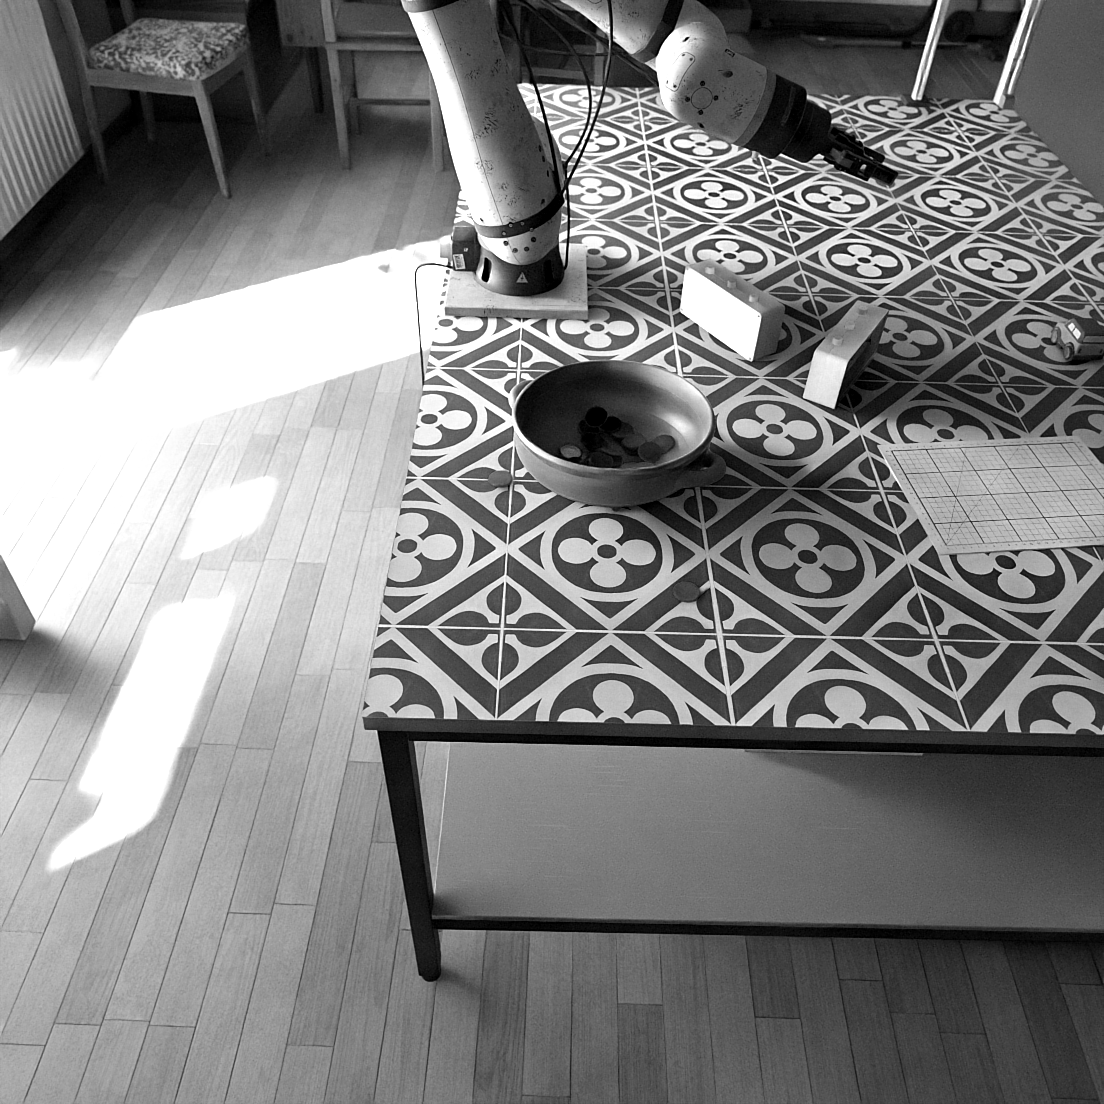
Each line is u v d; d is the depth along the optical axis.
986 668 1.058
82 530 2.180
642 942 1.537
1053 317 1.615
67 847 1.624
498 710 0.997
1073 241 1.824
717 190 1.940
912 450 1.334
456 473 1.271
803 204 1.905
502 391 1.410
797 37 4.857
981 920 1.343
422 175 3.626
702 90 1.259
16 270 3.018
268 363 2.688
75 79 3.472
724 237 1.790
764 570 1.158
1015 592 1.144
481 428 1.344
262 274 3.048
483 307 1.547
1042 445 1.352
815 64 4.706
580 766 1.504
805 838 1.426
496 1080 1.385
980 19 4.957
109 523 2.200
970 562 1.179
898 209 1.902
